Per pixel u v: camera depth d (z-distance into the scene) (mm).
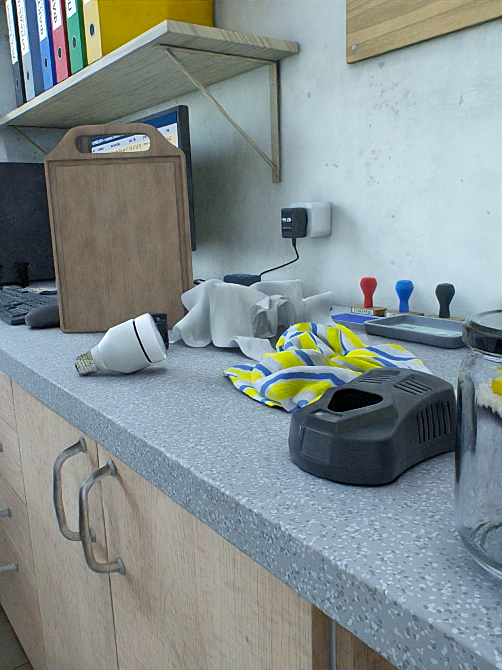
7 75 1973
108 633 809
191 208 1270
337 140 1125
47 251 1854
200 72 1297
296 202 1246
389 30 975
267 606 464
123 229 961
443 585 297
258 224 1364
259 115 1302
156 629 662
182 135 1233
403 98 990
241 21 1303
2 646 1576
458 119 914
